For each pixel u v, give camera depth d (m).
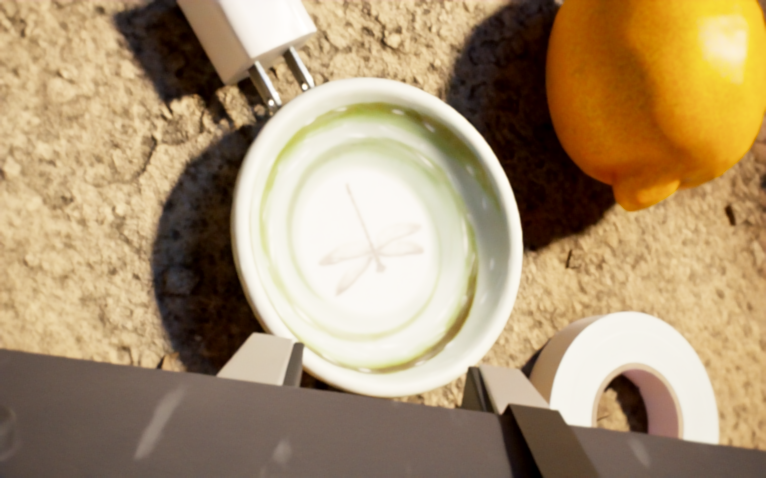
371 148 0.265
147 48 0.247
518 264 0.268
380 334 0.256
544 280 0.302
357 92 0.252
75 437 0.051
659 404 0.307
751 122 0.269
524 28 0.317
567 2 0.288
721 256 0.346
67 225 0.228
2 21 0.229
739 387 0.338
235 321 0.246
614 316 0.294
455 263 0.273
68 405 0.055
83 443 0.050
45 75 0.232
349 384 0.234
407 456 0.055
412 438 0.058
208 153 0.251
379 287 0.260
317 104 0.245
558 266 0.306
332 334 0.248
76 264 0.228
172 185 0.244
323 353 0.239
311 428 0.057
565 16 0.285
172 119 0.247
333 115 0.254
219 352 0.243
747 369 0.342
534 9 0.321
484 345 0.256
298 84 0.256
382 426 0.059
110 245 0.233
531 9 0.320
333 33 0.278
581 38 0.272
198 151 0.249
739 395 0.338
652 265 0.326
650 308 0.322
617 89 0.263
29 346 0.219
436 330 0.263
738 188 0.358
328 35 0.277
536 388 0.284
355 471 0.052
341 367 0.238
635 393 0.311
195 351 0.239
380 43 0.285
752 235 0.357
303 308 0.245
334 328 0.249
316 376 0.231
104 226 0.233
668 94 0.258
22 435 0.050
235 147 0.255
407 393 0.242
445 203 0.275
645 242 0.327
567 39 0.278
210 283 0.245
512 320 0.292
